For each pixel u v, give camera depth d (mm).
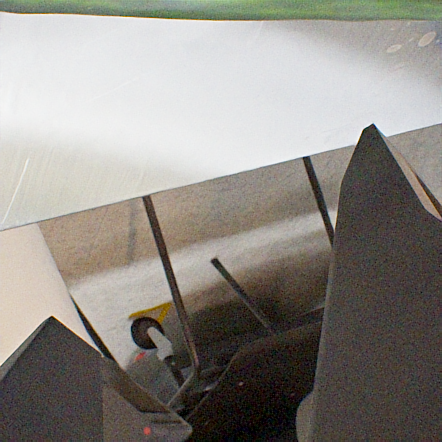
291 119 349
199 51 292
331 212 3040
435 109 393
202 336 3418
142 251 2696
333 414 73
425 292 81
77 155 308
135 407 1684
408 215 97
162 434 1578
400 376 72
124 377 1701
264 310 3477
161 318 3130
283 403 2627
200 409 2348
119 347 3174
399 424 67
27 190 312
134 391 1689
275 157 367
